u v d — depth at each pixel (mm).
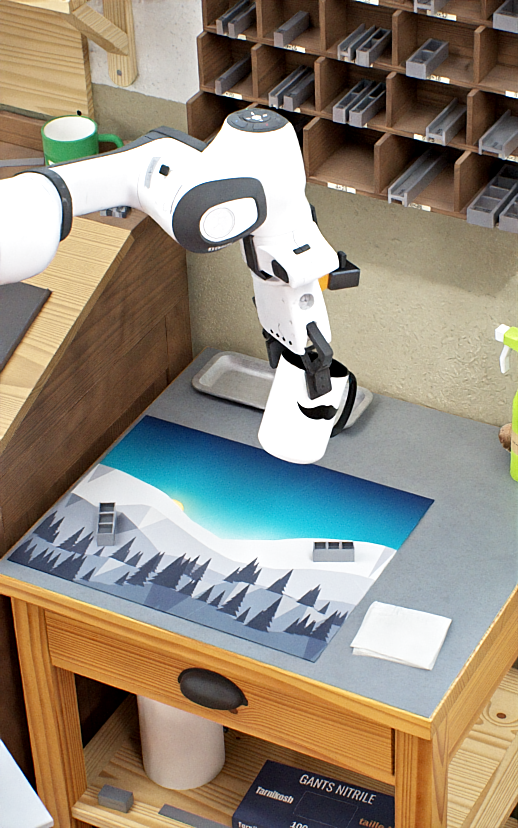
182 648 2692
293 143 2399
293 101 2786
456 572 2772
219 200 2358
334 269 2445
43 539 2838
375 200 2940
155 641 2709
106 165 2421
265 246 2443
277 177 2396
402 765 2660
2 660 2940
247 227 2393
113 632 2780
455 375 3040
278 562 2791
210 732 3037
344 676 2617
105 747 3147
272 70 2843
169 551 2813
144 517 2872
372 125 2764
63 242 2963
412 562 2790
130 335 3040
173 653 2747
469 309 2965
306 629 2684
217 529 2849
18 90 3114
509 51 2703
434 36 2742
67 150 2975
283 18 2834
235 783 3083
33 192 2286
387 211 2940
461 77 2694
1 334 2881
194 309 3206
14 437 2819
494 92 2673
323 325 2519
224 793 3067
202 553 2809
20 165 3104
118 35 2942
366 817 2940
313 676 2618
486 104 2721
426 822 2697
